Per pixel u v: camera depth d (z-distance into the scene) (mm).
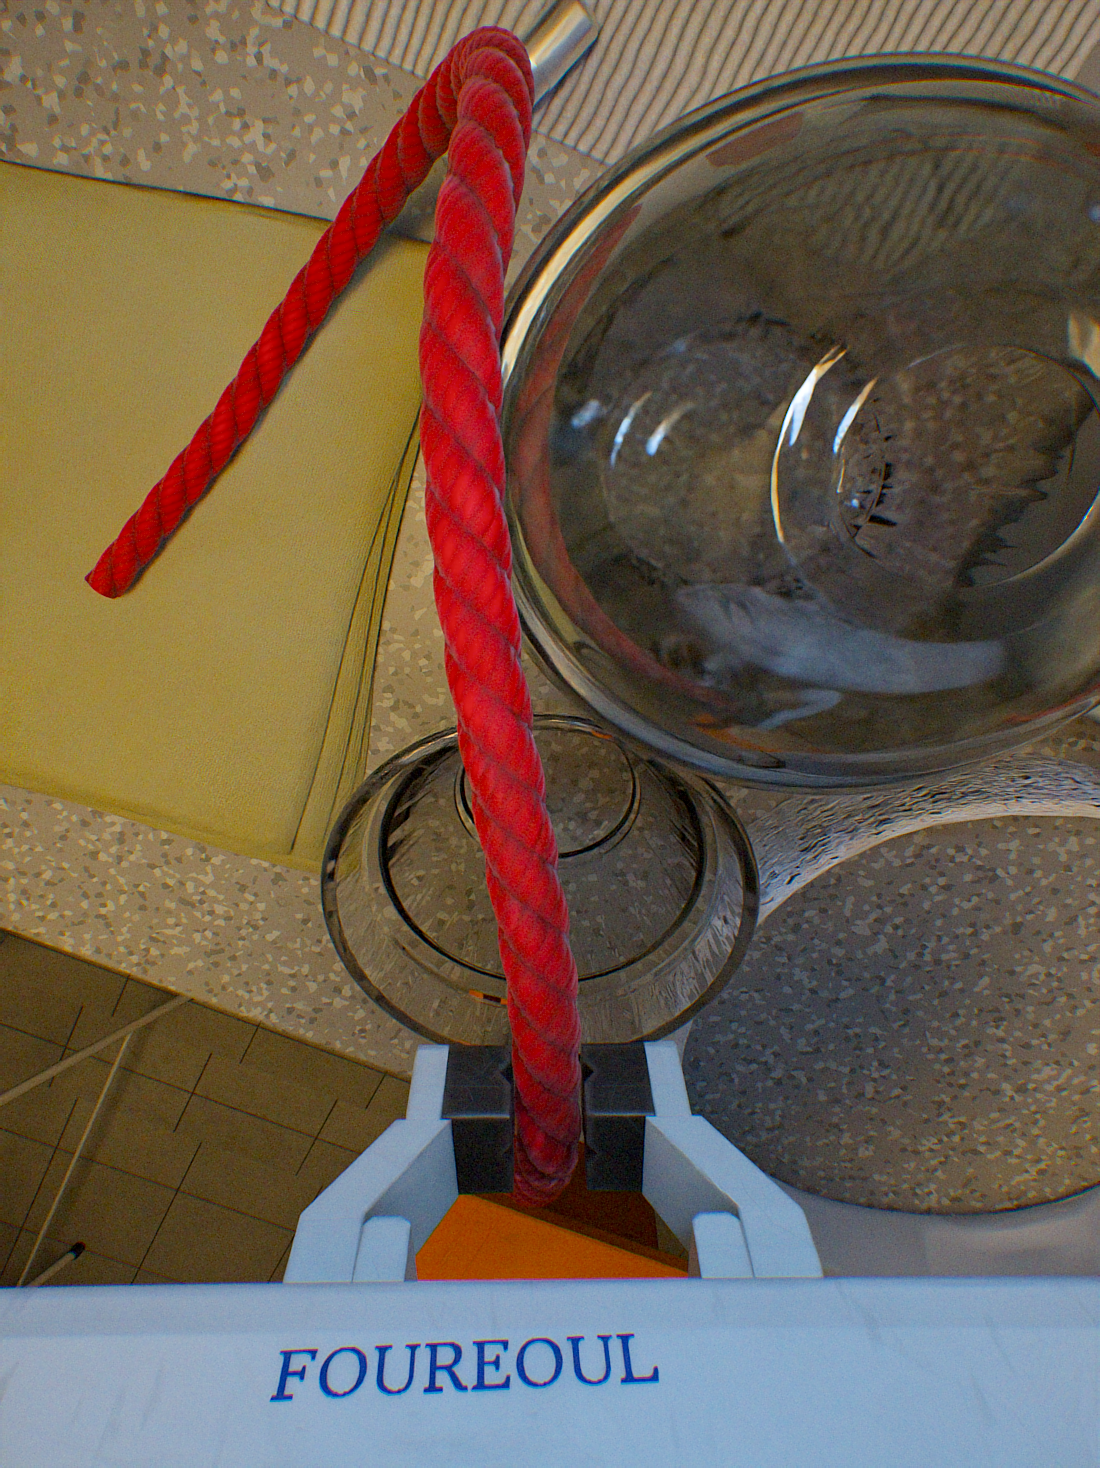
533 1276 532
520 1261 529
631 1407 89
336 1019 295
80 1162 1491
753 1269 109
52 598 249
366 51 208
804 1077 293
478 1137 135
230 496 237
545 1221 520
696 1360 92
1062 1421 87
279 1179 1481
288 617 246
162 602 248
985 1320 95
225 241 218
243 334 225
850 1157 302
